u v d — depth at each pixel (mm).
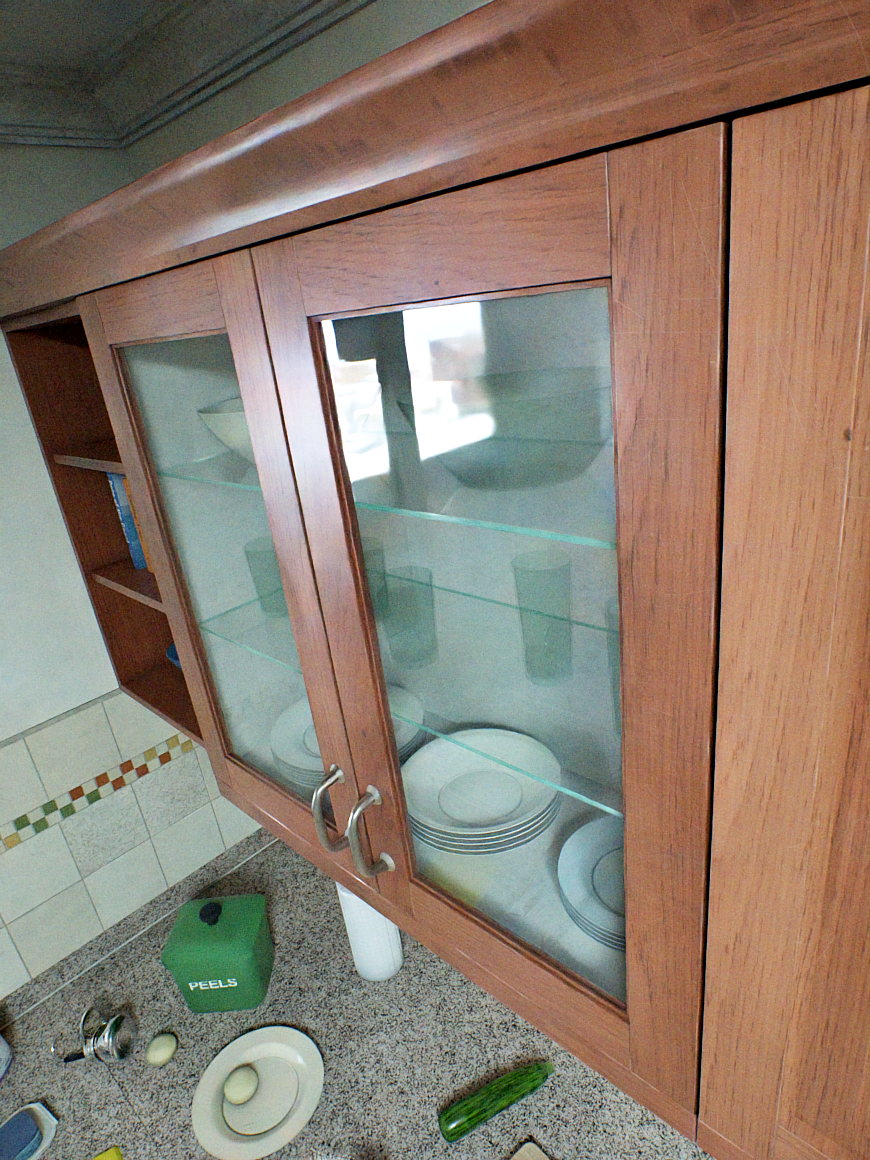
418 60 359
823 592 354
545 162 373
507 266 414
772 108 305
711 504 379
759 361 336
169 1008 1359
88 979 1444
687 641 420
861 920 409
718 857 462
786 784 407
